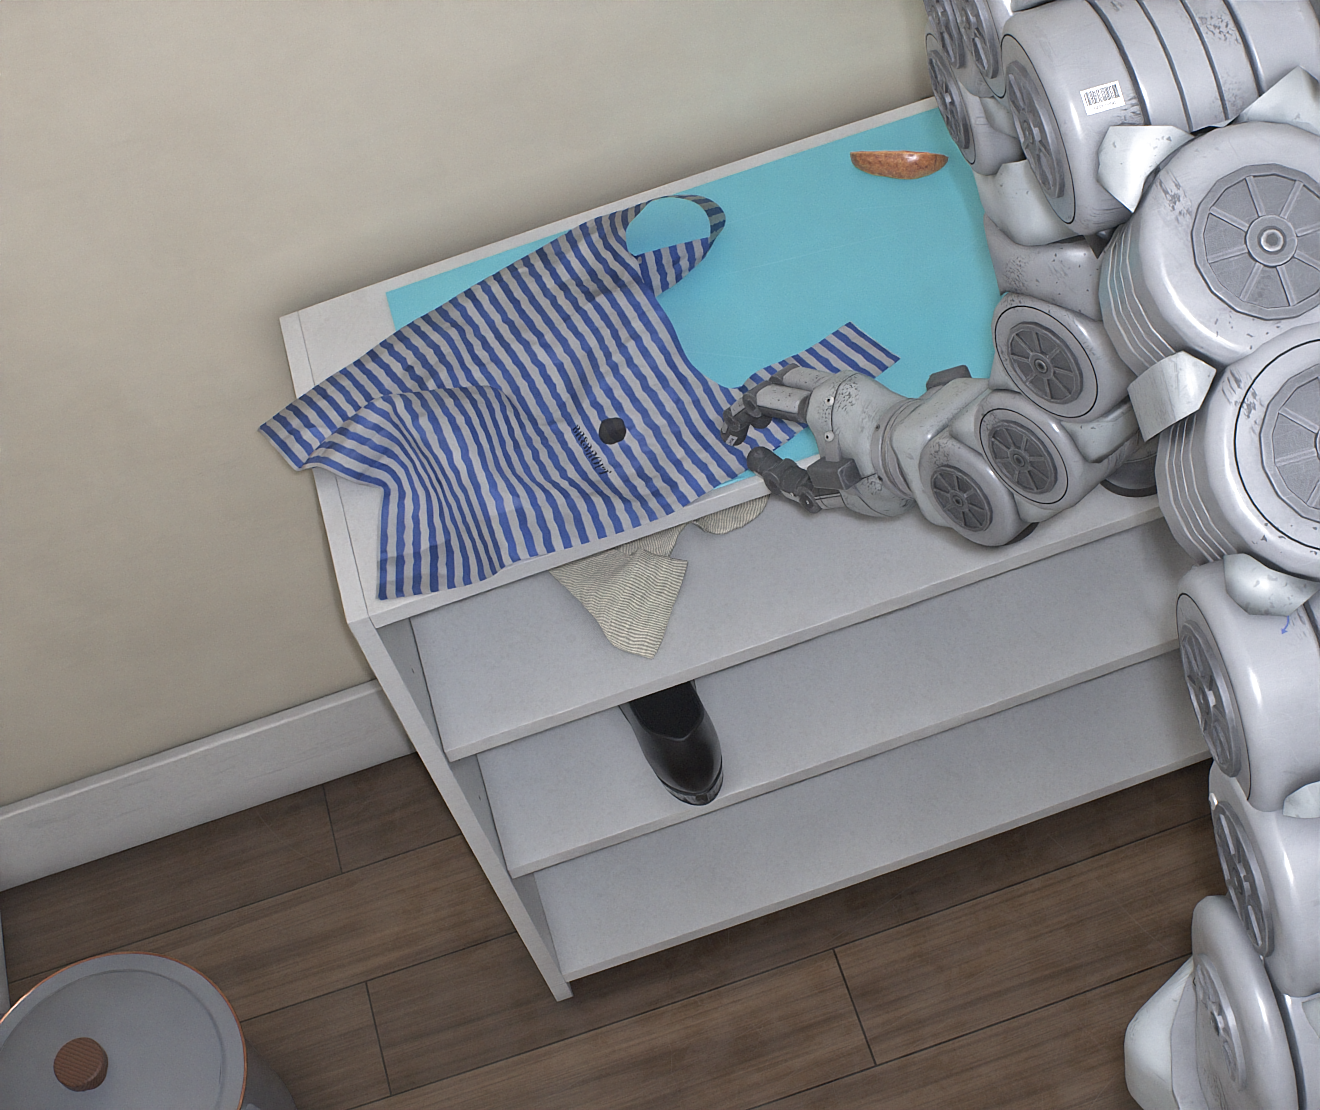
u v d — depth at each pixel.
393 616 1.506
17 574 1.857
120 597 1.915
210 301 1.685
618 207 1.693
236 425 1.795
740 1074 1.907
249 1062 1.840
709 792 1.789
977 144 0.977
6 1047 1.839
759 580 1.690
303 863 2.130
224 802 2.162
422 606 1.506
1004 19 0.816
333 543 1.544
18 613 1.895
